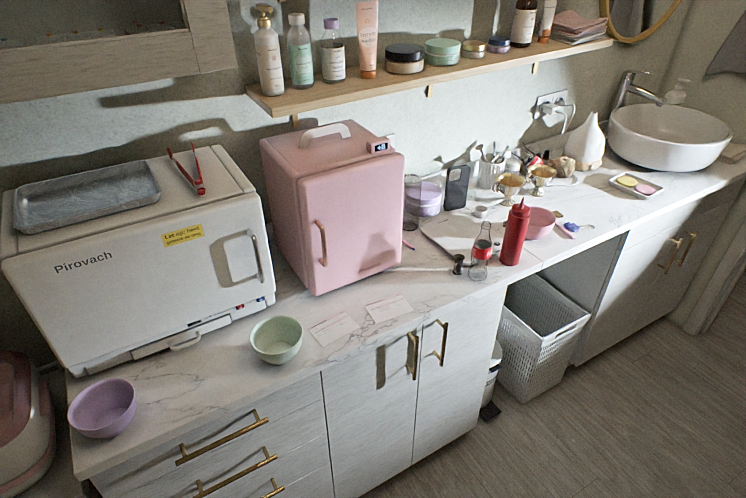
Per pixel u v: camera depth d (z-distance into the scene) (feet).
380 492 5.609
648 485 5.668
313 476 4.493
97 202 3.061
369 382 4.144
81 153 3.416
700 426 6.283
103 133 3.420
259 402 3.519
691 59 6.352
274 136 3.880
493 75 5.042
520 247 4.183
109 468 3.091
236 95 3.762
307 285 3.981
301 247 3.743
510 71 5.137
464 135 5.286
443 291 4.040
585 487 5.648
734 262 6.650
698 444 6.081
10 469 3.027
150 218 2.945
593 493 5.593
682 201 5.228
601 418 6.377
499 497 5.557
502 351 6.505
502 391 6.722
